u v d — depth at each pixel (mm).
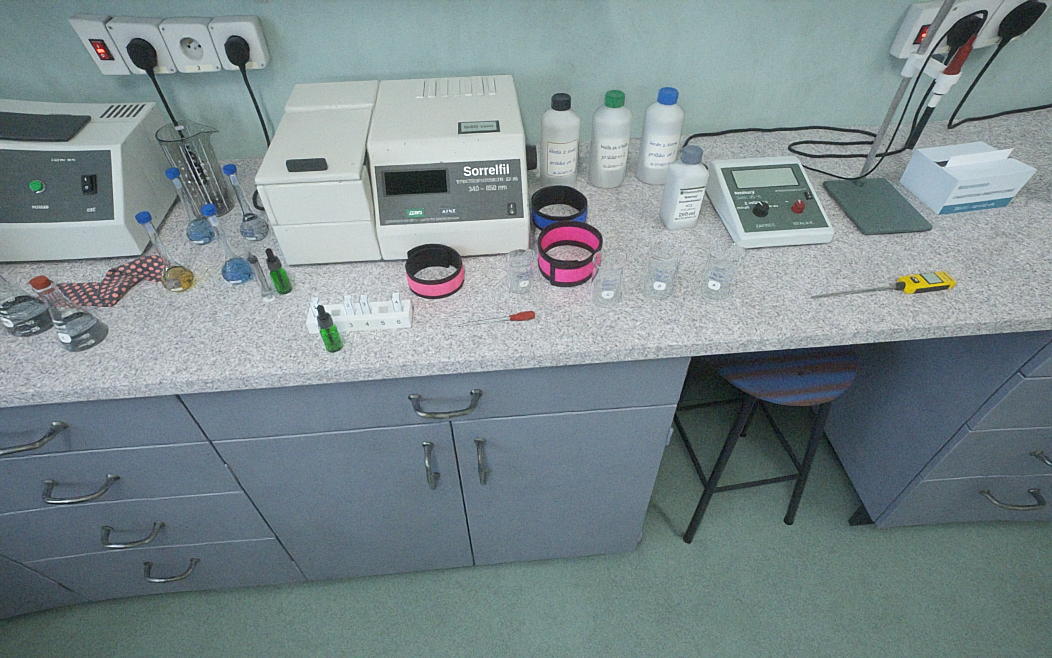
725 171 1064
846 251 996
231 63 1079
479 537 1286
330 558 1295
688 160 967
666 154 1107
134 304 930
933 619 1388
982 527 1546
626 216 1083
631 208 1101
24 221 950
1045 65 1278
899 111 1307
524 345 853
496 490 1148
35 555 1168
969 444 1173
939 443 1214
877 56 1214
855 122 1318
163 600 1445
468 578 1472
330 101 1033
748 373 1175
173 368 832
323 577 1363
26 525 1086
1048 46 1252
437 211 946
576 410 979
